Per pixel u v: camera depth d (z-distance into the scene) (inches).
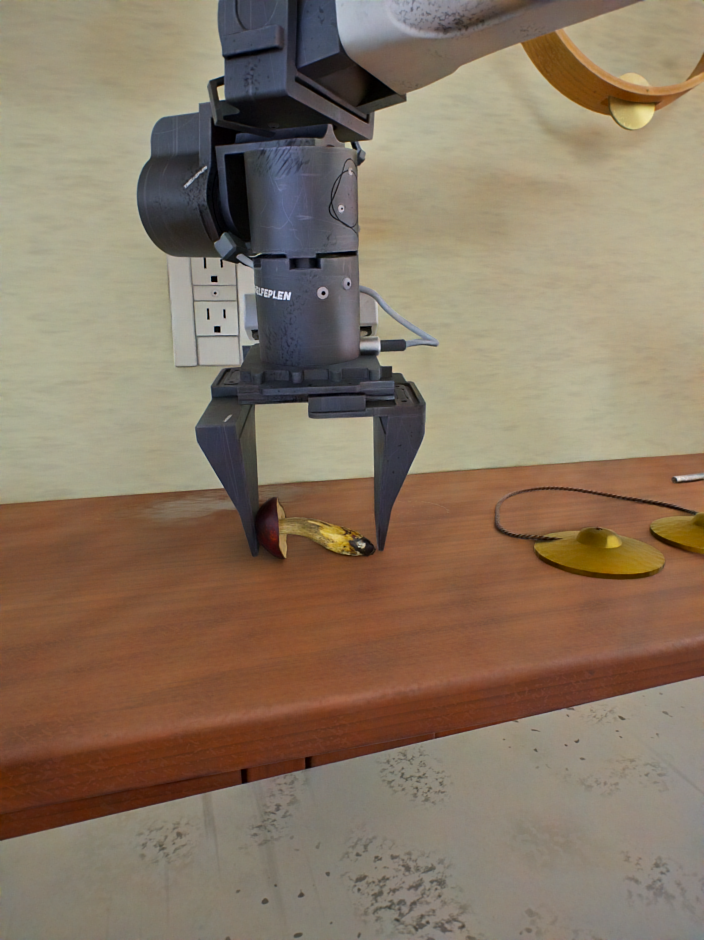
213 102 11.34
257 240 11.94
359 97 11.96
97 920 4.10
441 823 4.87
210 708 8.04
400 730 8.53
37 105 16.69
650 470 21.22
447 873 4.42
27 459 18.57
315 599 11.27
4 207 17.01
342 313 12.34
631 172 21.63
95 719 7.83
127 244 18.00
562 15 9.41
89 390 18.60
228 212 12.43
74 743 7.42
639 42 20.68
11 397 18.09
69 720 7.82
